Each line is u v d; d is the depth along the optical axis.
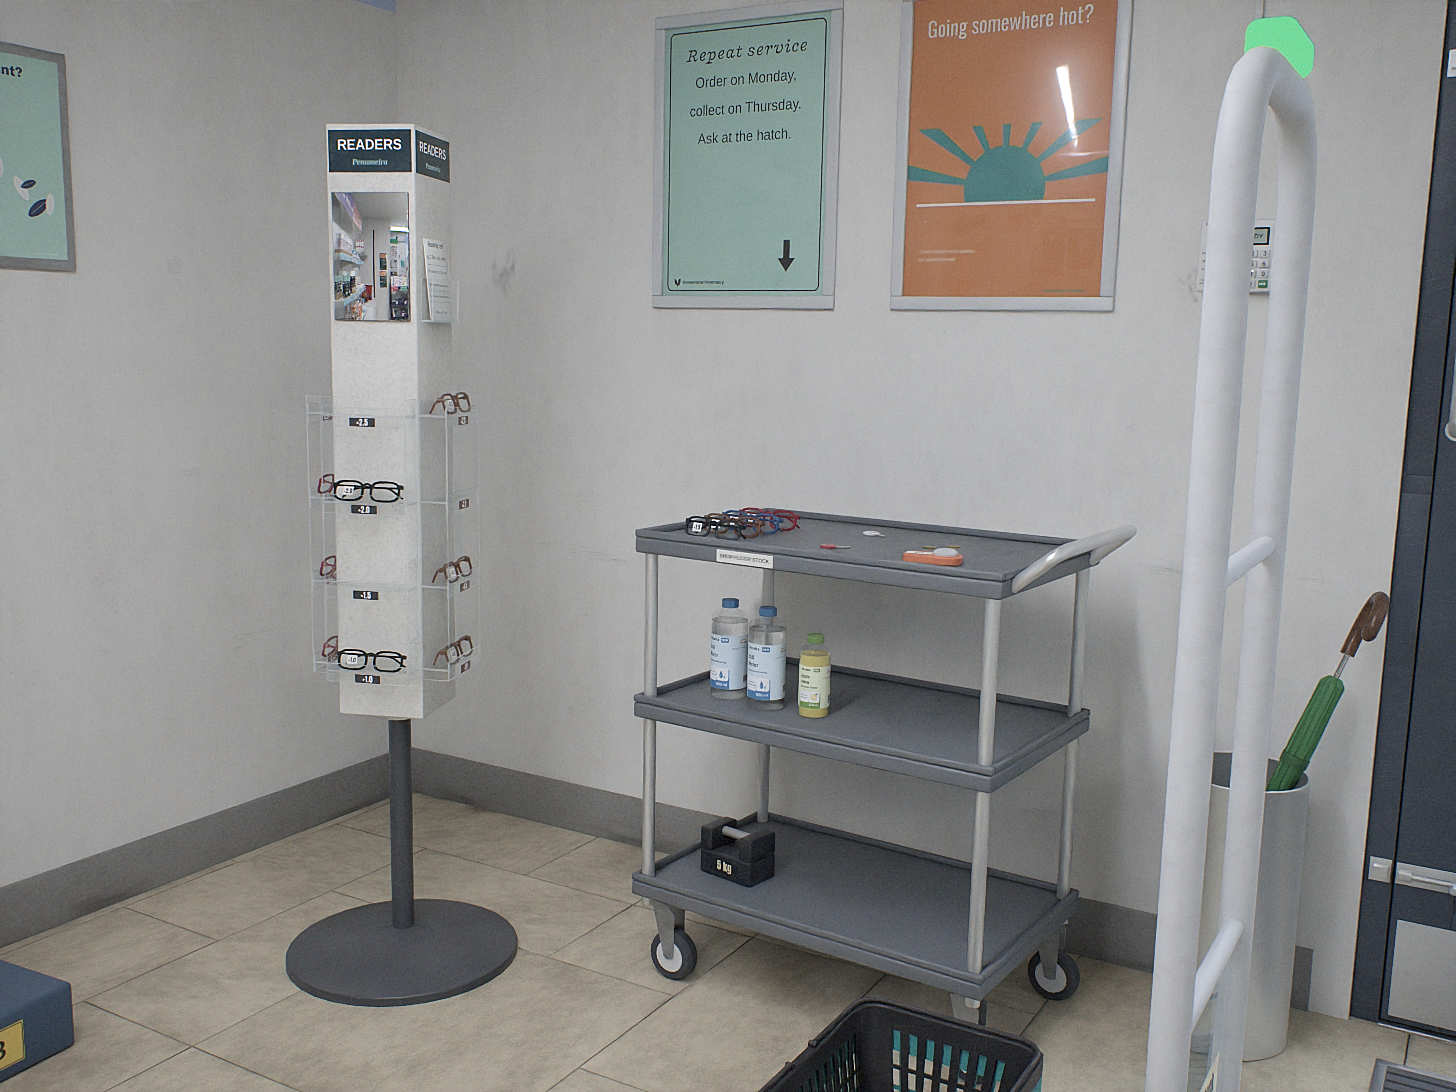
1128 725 2.715
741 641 2.615
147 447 2.942
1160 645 2.663
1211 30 2.478
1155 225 2.570
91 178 2.770
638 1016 2.529
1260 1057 2.416
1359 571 2.465
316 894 3.046
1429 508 2.413
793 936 2.455
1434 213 2.352
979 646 2.855
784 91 2.920
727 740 3.205
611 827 3.403
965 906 2.567
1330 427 2.459
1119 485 2.665
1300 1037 2.502
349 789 3.553
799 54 2.891
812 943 2.433
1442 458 2.392
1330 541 2.483
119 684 2.939
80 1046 2.383
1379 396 2.413
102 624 2.889
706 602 3.187
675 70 3.049
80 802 2.885
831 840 2.892
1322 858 2.558
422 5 3.395
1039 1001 2.619
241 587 3.197
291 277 3.237
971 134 2.724
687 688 2.710
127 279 2.862
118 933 2.830
